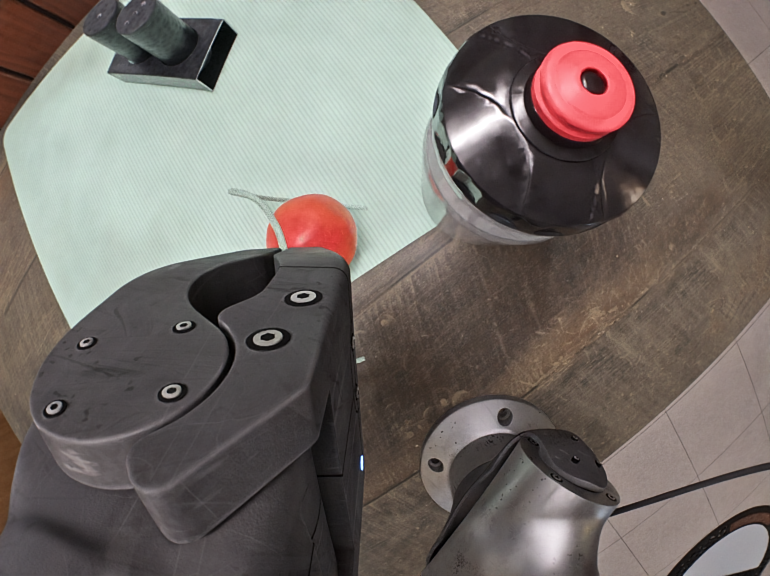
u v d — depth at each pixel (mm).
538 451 207
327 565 86
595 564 166
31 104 276
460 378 303
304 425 64
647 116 100
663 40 261
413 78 272
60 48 271
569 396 303
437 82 271
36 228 293
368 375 305
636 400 302
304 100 276
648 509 1136
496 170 105
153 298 92
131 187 287
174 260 294
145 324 80
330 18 266
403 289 296
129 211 289
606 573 1176
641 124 100
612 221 285
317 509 81
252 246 291
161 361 67
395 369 304
